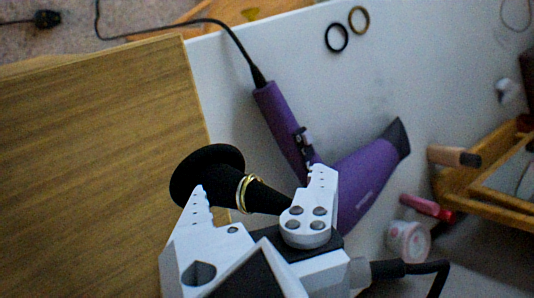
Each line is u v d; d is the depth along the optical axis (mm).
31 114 296
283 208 215
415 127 777
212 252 161
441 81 833
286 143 557
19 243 288
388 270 174
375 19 728
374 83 718
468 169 841
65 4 1094
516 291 641
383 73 732
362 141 693
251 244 165
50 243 299
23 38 1035
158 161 347
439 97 826
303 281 154
